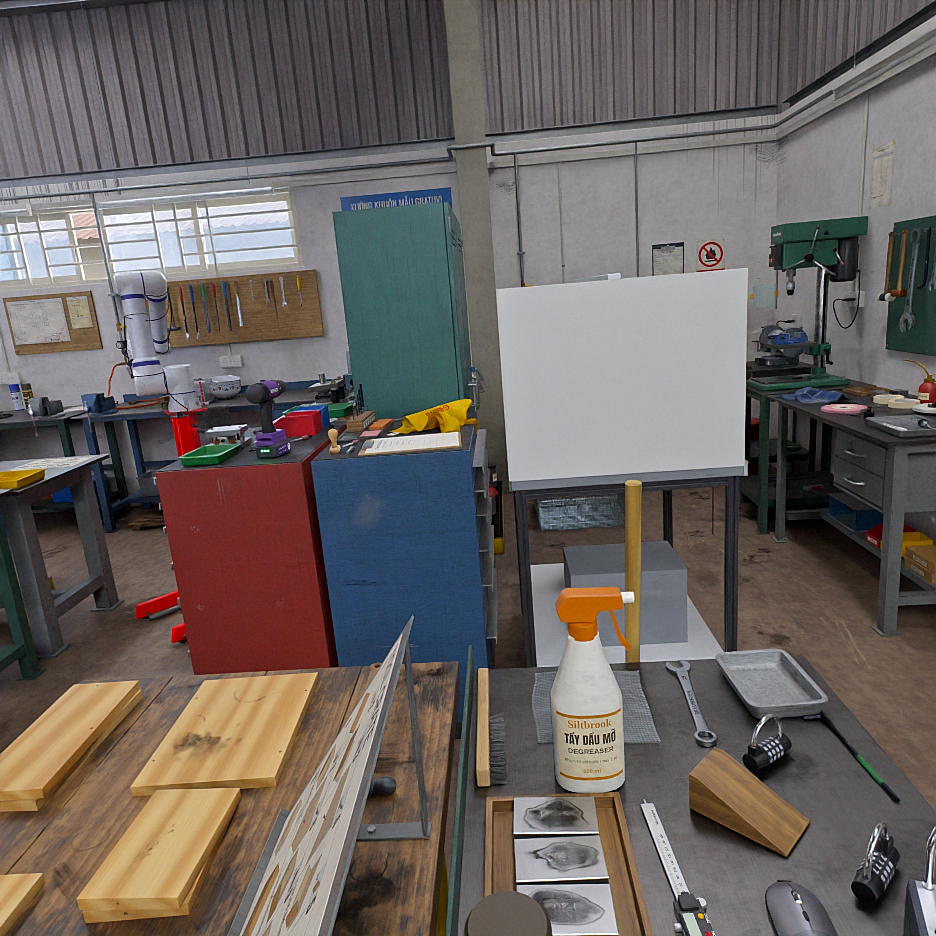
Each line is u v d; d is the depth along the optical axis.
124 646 3.241
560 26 4.827
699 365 2.060
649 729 1.047
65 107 5.093
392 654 0.791
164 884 0.775
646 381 2.078
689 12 4.776
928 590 2.842
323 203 5.039
